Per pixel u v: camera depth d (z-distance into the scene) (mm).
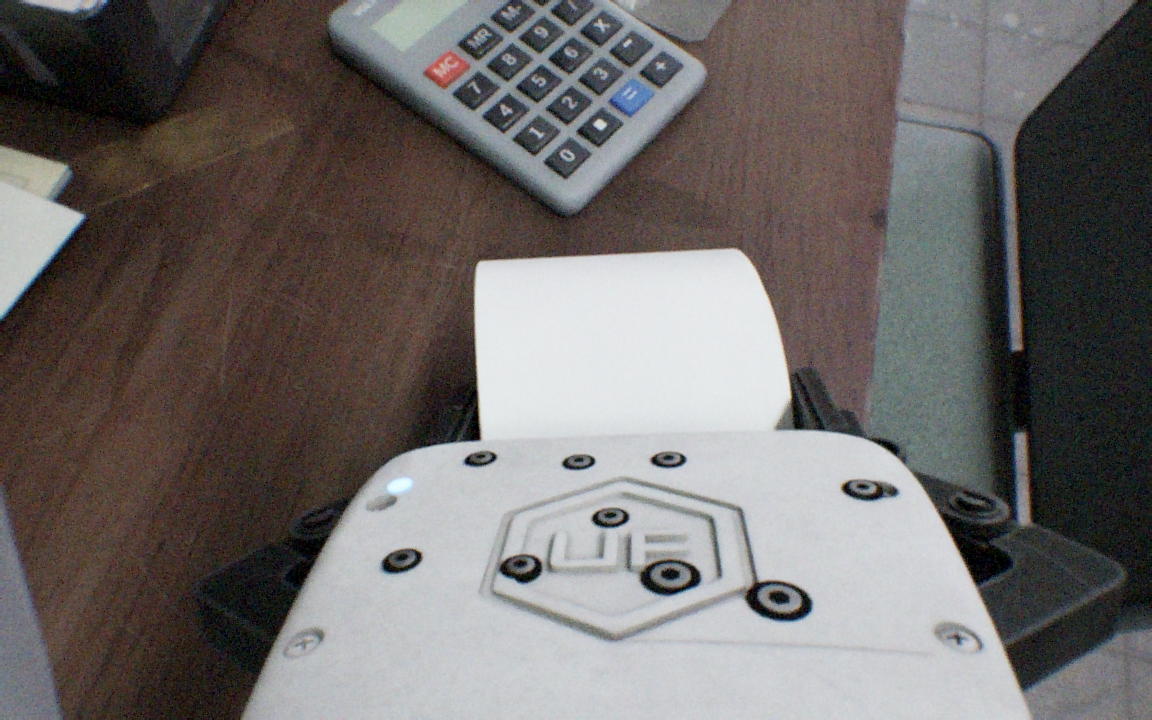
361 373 314
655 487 137
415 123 365
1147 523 454
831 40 393
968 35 1406
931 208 687
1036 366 589
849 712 88
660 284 221
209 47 380
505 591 112
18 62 337
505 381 203
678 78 364
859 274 339
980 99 1347
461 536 127
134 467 296
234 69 375
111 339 317
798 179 358
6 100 364
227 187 348
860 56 389
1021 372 694
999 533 155
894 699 90
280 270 332
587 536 125
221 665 270
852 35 394
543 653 99
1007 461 610
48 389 308
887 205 354
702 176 357
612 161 344
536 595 110
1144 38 549
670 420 202
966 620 103
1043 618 131
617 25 370
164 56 348
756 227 347
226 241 337
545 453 151
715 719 88
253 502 292
